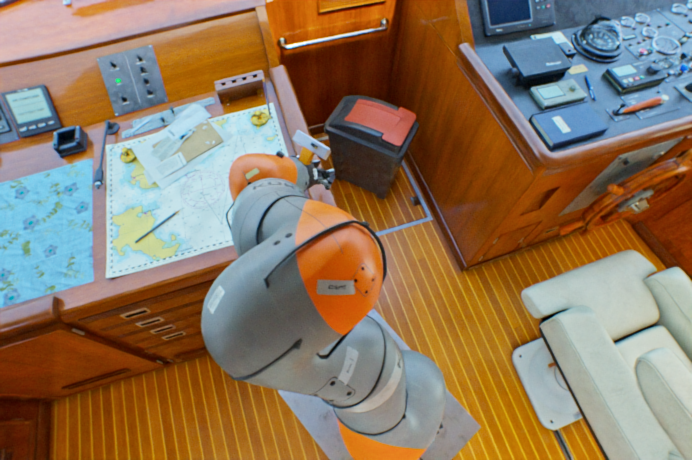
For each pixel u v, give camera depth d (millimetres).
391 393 519
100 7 1263
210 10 1257
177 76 1274
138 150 1180
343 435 622
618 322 1233
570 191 1449
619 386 1058
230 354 371
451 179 1819
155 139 1212
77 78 1203
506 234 1651
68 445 1573
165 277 997
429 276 1961
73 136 1198
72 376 1383
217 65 1295
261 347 363
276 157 736
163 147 1192
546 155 1141
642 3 1537
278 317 354
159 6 1265
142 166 1163
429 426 632
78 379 1440
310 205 449
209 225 1067
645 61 1358
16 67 1158
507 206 1420
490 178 1486
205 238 1047
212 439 1602
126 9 1260
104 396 1669
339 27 1762
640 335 1205
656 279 1262
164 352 1480
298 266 359
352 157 1975
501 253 1915
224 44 1284
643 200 1411
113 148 1195
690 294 1179
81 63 1195
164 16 1247
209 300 389
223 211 1090
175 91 1285
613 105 1287
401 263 1992
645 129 1202
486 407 1672
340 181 2219
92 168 1161
